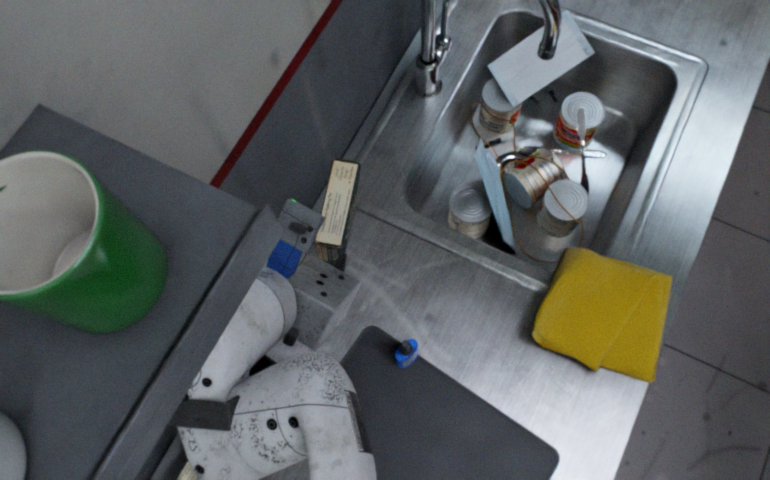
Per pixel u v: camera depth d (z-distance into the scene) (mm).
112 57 509
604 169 1265
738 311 1888
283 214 564
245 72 703
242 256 393
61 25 450
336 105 990
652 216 1045
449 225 1231
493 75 1348
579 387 953
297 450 458
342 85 978
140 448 376
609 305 977
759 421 1776
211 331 399
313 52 837
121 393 379
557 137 1278
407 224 1053
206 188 425
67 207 381
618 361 951
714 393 1807
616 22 1184
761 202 2007
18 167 334
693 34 1168
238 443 463
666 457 1752
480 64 1228
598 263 983
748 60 1144
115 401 377
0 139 444
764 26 1168
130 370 383
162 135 613
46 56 450
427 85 1109
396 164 1094
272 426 451
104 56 500
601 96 1294
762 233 1970
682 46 1160
